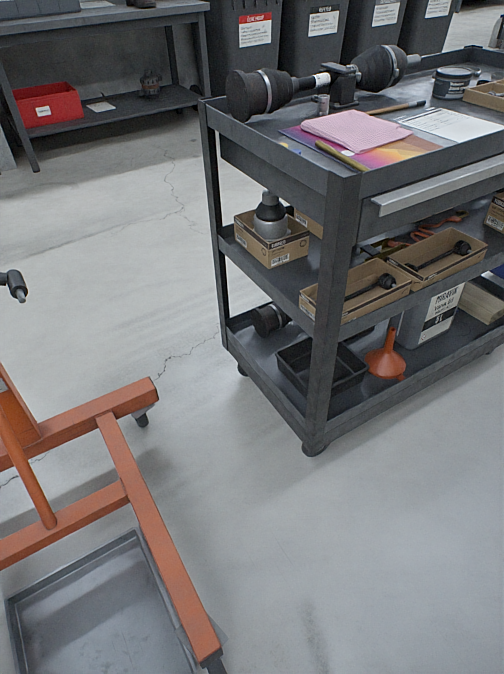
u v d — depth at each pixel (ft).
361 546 3.747
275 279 3.609
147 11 8.900
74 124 9.729
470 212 4.321
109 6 9.379
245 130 2.841
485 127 3.032
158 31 11.328
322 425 3.683
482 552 3.684
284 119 3.282
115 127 11.690
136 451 4.485
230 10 9.779
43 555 3.767
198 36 9.830
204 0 10.166
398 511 3.958
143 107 10.489
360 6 11.488
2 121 10.728
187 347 5.561
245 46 10.440
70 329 5.873
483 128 3.019
